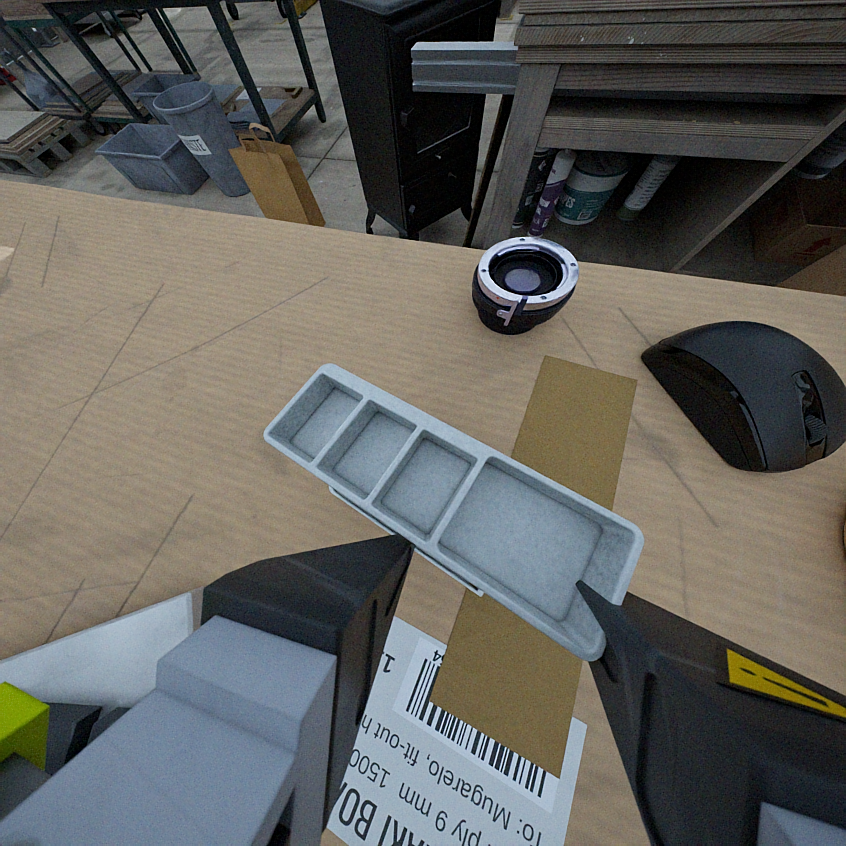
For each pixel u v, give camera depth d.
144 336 0.217
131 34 3.366
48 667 0.126
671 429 0.154
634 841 0.100
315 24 2.939
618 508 0.142
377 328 0.200
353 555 0.064
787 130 0.445
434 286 0.210
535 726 0.113
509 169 0.601
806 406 0.125
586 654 0.053
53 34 3.545
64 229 0.284
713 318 0.178
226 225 0.261
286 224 0.253
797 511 0.134
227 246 0.250
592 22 0.394
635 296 0.189
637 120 0.483
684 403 0.154
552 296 0.147
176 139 1.869
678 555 0.132
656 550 0.133
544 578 0.069
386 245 0.232
